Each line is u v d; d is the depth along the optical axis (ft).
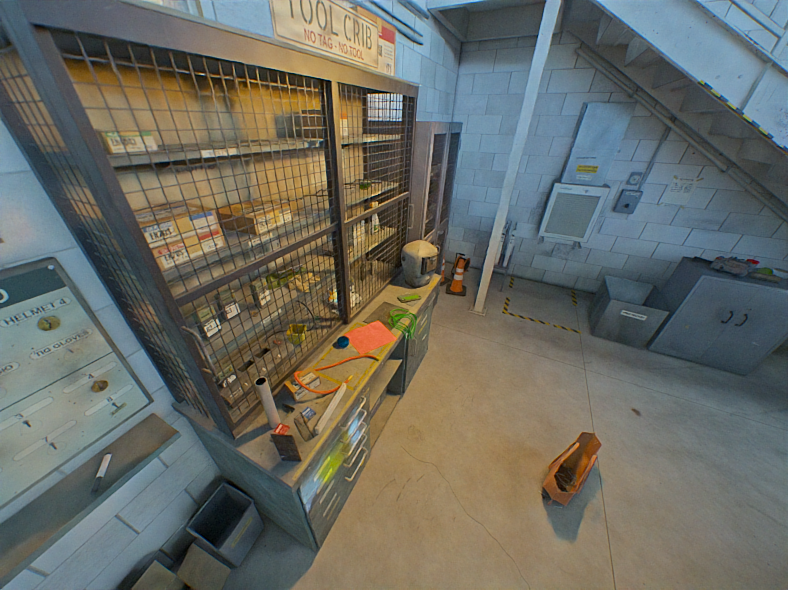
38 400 2.571
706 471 5.980
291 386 3.854
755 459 6.201
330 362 4.523
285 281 4.443
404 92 4.864
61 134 1.717
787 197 8.294
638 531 5.082
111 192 1.797
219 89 3.329
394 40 4.884
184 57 2.968
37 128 2.202
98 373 2.935
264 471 3.190
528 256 12.815
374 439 6.183
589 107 9.095
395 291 6.443
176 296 2.467
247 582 4.466
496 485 5.725
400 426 6.822
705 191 9.210
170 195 3.164
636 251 10.860
